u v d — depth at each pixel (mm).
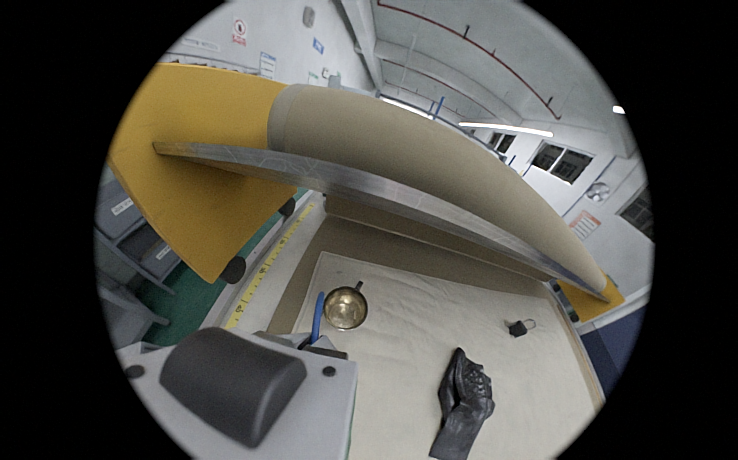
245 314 210
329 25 1270
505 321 363
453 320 331
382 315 298
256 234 1260
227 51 491
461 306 370
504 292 472
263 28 583
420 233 474
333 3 936
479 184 130
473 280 467
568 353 304
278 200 316
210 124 95
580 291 447
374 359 229
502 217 149
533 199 140
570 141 1656
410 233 479
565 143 1792
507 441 118
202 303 674
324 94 101
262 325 210
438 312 338
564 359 281
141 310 290
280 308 242
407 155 121
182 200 95
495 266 589
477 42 1278
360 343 243
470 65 2079
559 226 155
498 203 138
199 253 133
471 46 1455
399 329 284
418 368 232
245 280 251
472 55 1702
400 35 1894
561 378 222
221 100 91
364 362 221
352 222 493
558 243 164
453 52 1891
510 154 3661
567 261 187
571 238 167
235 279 216
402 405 178
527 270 566
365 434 134
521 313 413
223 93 88
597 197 1227
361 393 182
